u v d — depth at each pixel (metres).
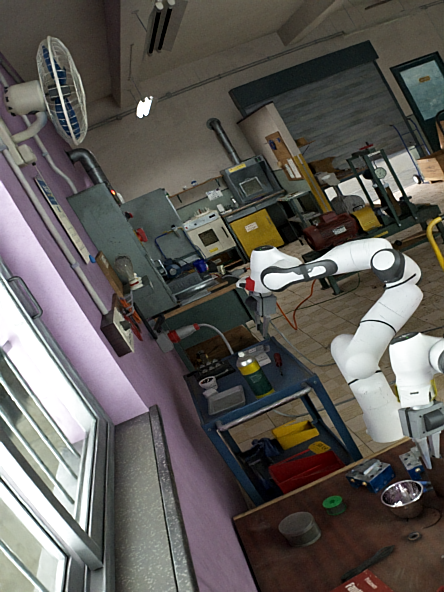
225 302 4.005
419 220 5.504
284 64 8.994
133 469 1.313
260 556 1.575
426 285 4.715
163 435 1.451
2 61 3.681
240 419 1.915
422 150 9.482
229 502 2.070
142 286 2.747
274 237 8.855
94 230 3.053
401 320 1.796
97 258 2.659
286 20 8.240
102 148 8.806
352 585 1.313
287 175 8.151
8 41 4.456
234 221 8.727
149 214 5.878
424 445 1.445
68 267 1.778
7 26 4.112
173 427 1.910
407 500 1.530
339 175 7.996
